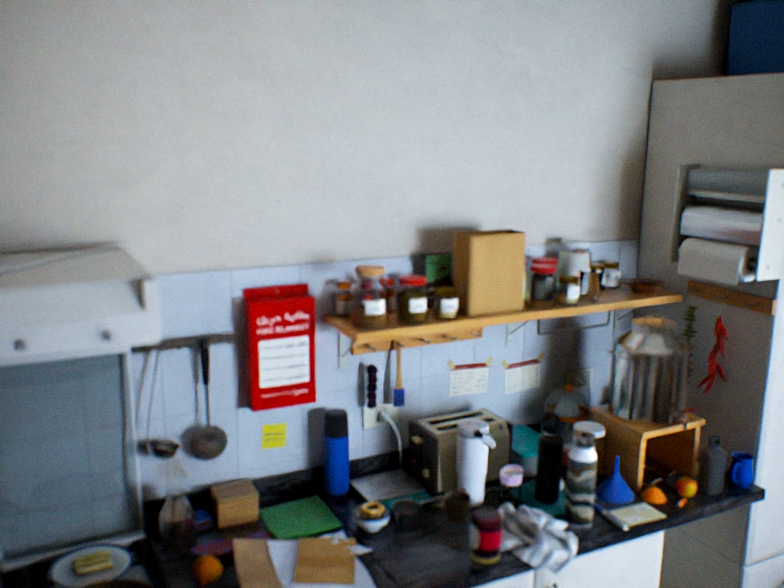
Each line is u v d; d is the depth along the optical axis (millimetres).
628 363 2347
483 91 2366
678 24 2662
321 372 2300
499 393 2624
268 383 2158
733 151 2384
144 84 1922
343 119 2178
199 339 2097
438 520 2174
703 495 2337
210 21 1963
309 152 2153
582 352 2758
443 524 2152
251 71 2035
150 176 1973
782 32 2492
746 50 2616
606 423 2442
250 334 2109
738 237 2291
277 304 2123
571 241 2531
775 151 2256
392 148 2266
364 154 2229
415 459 2397
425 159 2322
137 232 1987
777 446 2432
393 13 2182
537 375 2683
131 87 1910
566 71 2490
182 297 2066
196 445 2122
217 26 1973
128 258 1805
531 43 2409
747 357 2407
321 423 2335
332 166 2192
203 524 2117
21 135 1822
